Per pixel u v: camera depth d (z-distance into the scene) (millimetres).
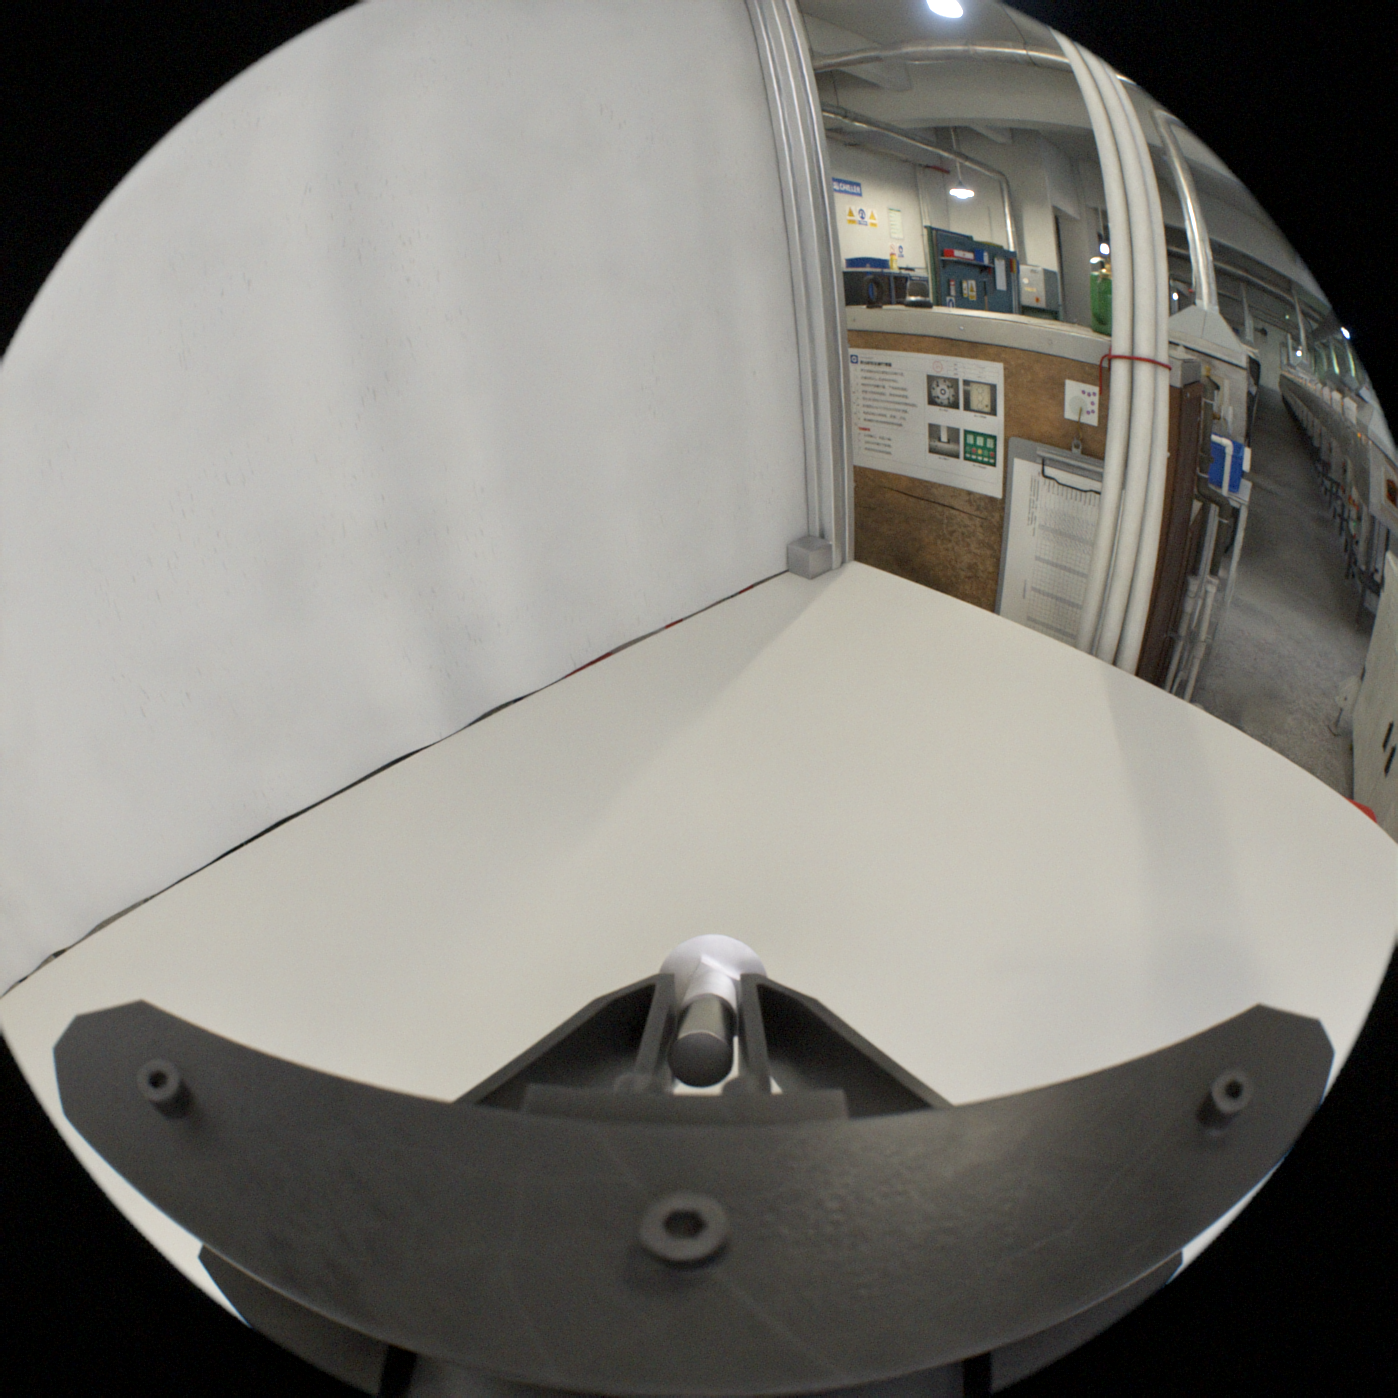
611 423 556
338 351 381
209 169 226
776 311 607
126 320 253
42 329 181
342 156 298
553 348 491
